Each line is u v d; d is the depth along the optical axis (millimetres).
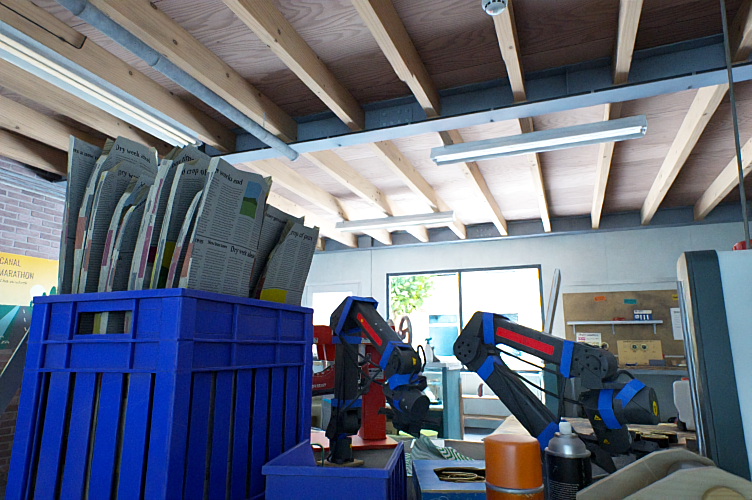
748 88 3626
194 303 724
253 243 867
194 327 722
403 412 1165
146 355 714
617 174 5349
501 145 3848
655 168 5180
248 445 859
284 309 950
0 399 860
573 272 7037
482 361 1050
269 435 894
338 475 707
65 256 833
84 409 737
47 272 4829
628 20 2565
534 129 4251
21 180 4675
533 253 7280
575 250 7080
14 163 4626
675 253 6630
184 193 800
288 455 819
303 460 900
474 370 1061
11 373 850
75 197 864
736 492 461
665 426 1977
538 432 954
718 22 2901
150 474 664
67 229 842
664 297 6563
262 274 922
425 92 3275
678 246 6632
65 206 854
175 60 2905
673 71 3140
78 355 761
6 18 2599
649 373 5923
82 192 877
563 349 944
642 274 6723
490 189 5830
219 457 766
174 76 2725
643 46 3112
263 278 919
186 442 717
